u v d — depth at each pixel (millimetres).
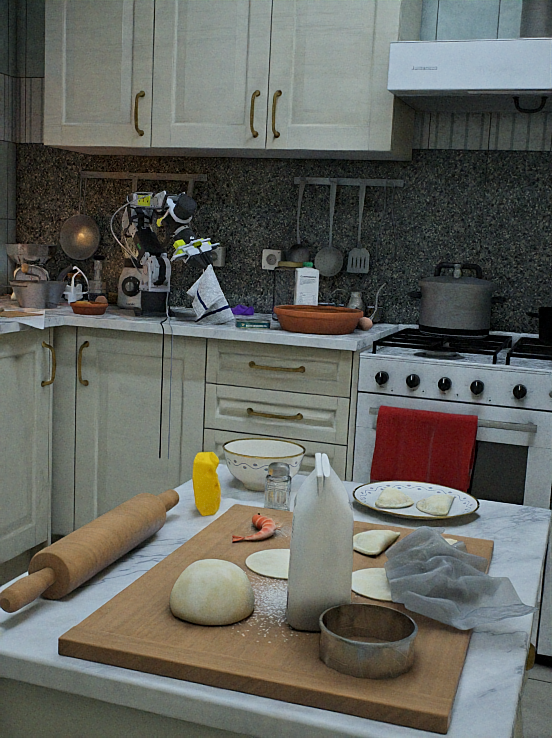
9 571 2947
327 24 2814
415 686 830
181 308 3395
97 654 881
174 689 841
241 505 1355
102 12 3059
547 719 2323
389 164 3135
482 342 2787
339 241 3227
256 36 2892
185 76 2990
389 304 3196
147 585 1034
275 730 809
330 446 2719
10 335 2724
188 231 2856
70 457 3027
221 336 2748
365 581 1070
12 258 3382
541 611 2562
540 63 2494
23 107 3581
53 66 3144
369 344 2760
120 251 3520
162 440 2906
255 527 1257
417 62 2602
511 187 3011
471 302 2820
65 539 1057
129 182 3470
